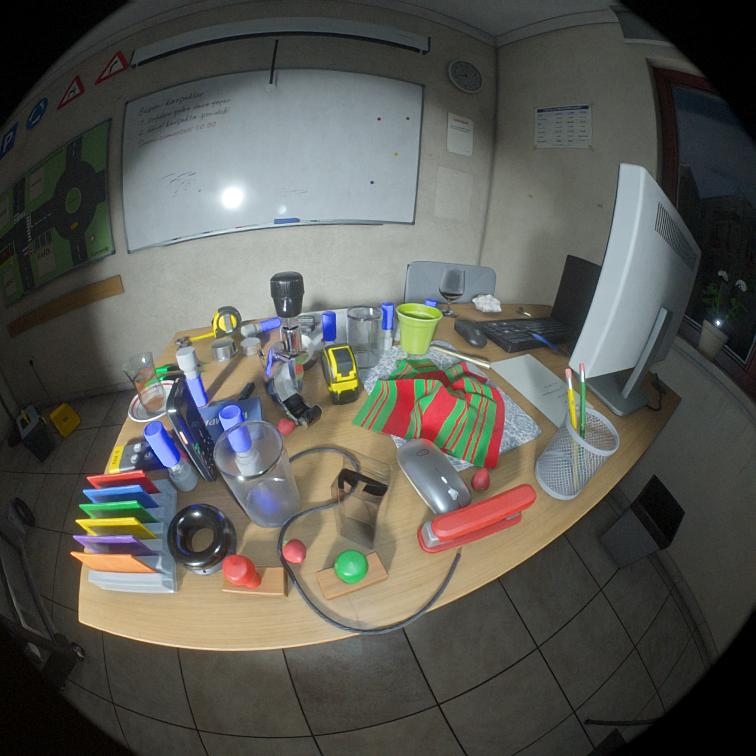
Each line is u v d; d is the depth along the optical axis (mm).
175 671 320
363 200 1360
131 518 154
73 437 1001
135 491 184
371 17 566
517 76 815
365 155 1197
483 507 231
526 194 1246
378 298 1782
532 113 910
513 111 1022
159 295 1254
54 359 1044
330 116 1000
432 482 279
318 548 229
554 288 1266
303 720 301
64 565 405
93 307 1069
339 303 1714
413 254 1670
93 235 833
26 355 862
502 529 244
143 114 575
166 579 164
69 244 764
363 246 1542
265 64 680
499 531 245
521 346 590
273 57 616
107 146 571
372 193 1348
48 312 866
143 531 167
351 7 483
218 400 398
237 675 396
